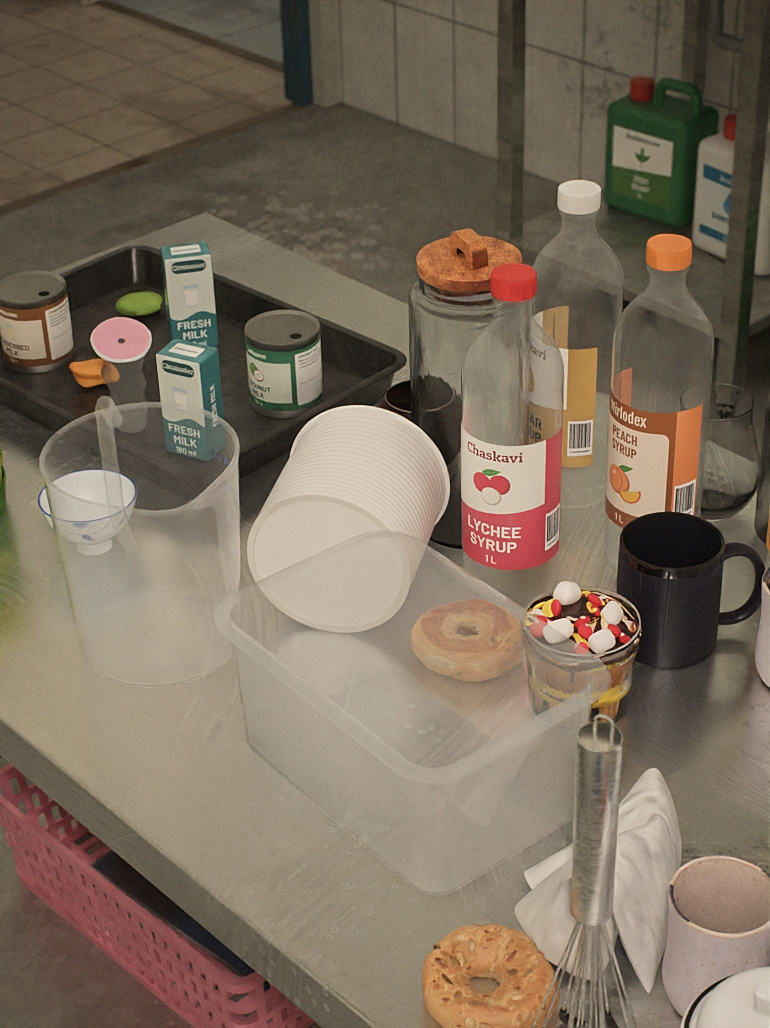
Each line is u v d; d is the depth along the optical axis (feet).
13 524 5.419
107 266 6.612
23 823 6.592
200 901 4.203
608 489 5.048
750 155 9.903
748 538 5.249
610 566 5.154
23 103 15.609
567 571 5.140
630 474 4.932
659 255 4.642
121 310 6.437
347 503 4.683
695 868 3.766
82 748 4.570
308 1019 6.323
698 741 4.524
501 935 3.892
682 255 4.640
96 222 13.544
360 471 4.787
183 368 5.497
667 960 3.759
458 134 14.496
